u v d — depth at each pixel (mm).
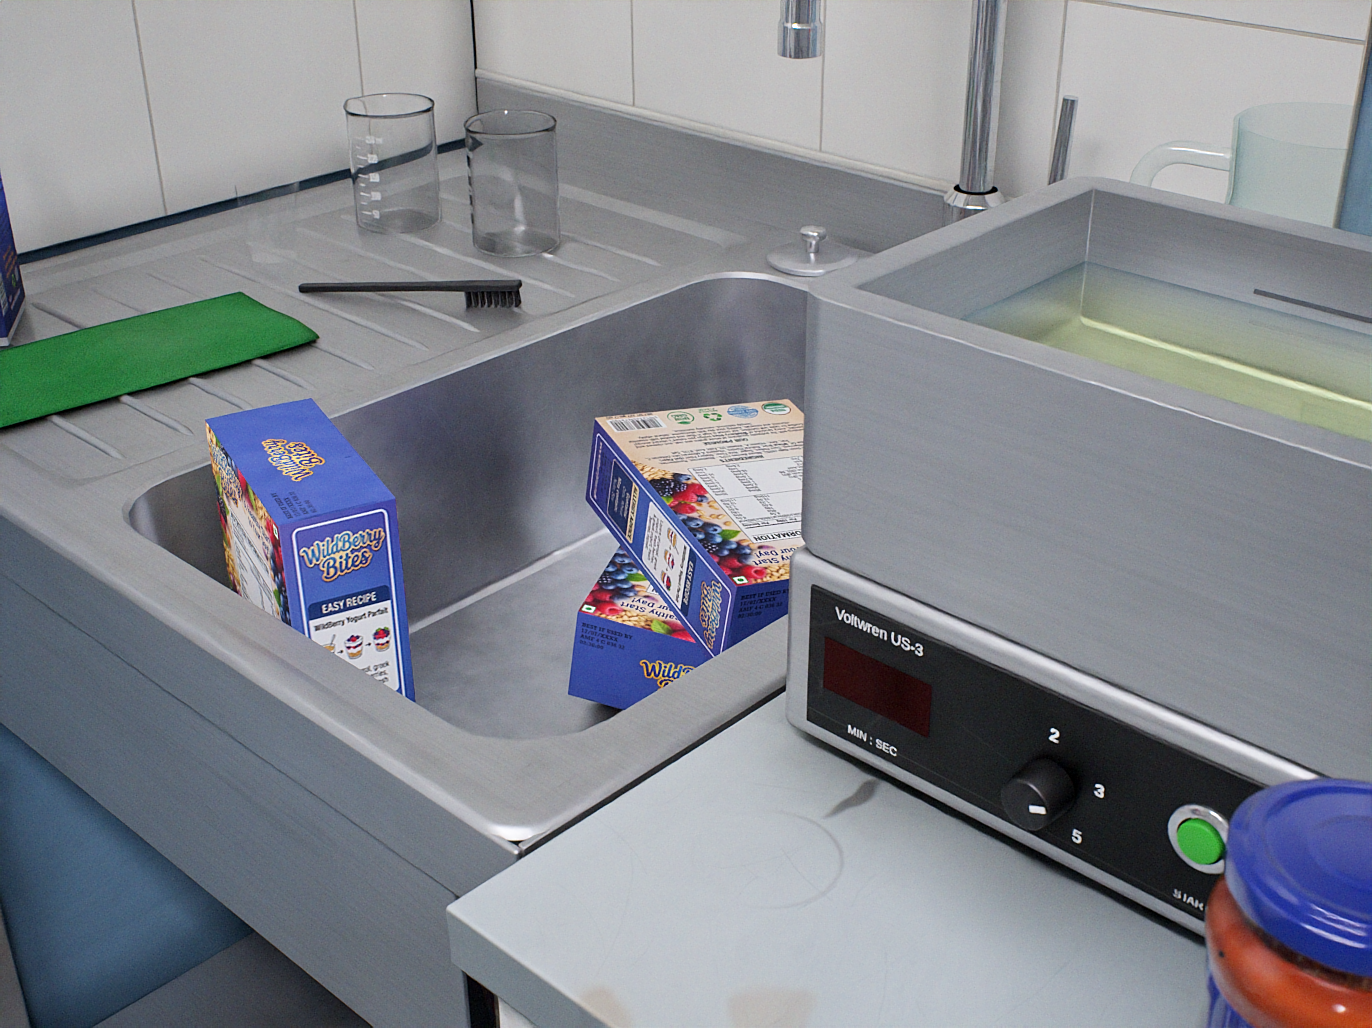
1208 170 1064
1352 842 431
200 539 973
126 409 1039
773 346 1246
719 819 670
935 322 587
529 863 647
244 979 1576
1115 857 603
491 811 673
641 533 1013
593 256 1287
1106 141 1107
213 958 1601
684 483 999
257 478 854
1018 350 564
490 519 1137
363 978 807
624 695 992
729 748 712
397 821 714
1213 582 536
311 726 739
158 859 1554
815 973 593
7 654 996
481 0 1484
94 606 863
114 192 1300
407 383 1059
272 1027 1522
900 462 611
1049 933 611
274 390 1064
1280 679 532
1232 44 1025
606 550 1199
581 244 1312
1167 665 560
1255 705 542
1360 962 402
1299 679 527
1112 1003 580
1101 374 546
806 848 654
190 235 1315
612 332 1177
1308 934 406
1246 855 428
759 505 988
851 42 1222
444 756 709
